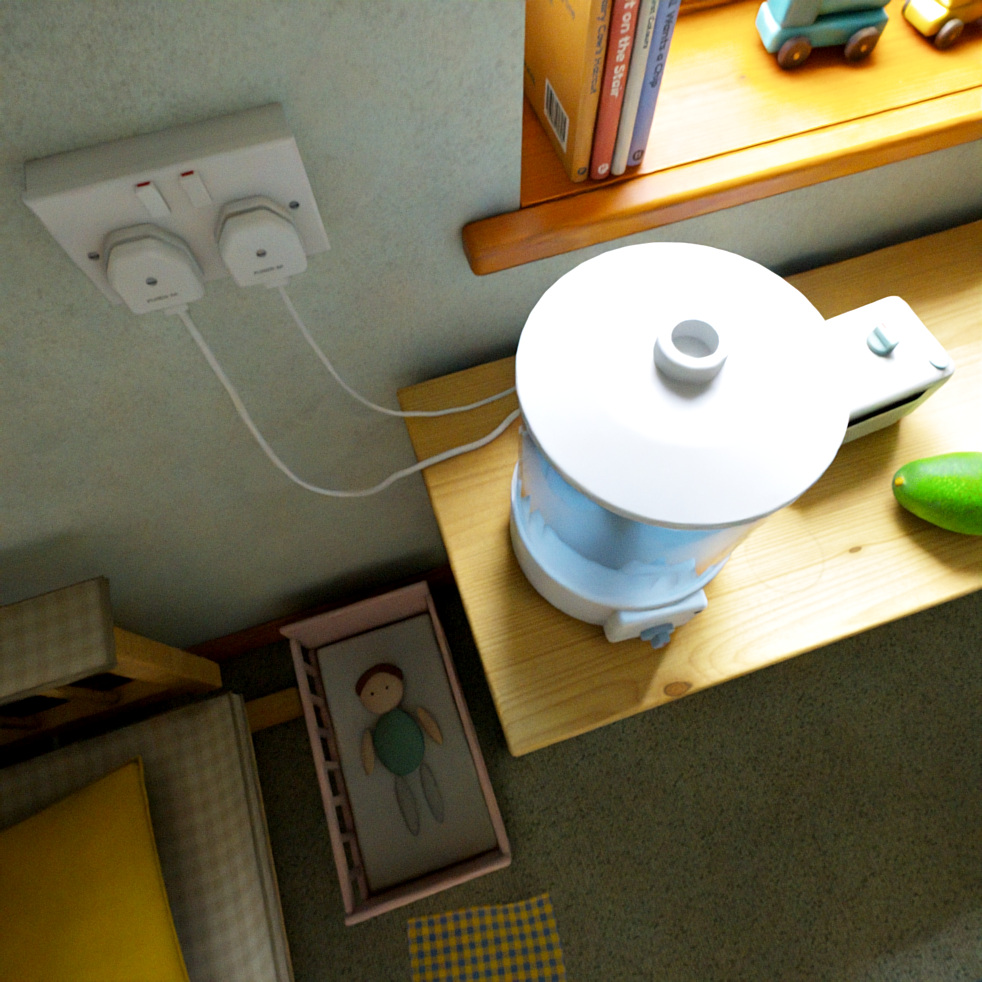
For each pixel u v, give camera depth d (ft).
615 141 1.617
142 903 2.275
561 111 1.605
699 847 3.760
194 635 3.794
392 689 3.661
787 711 4.038
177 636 3.715
